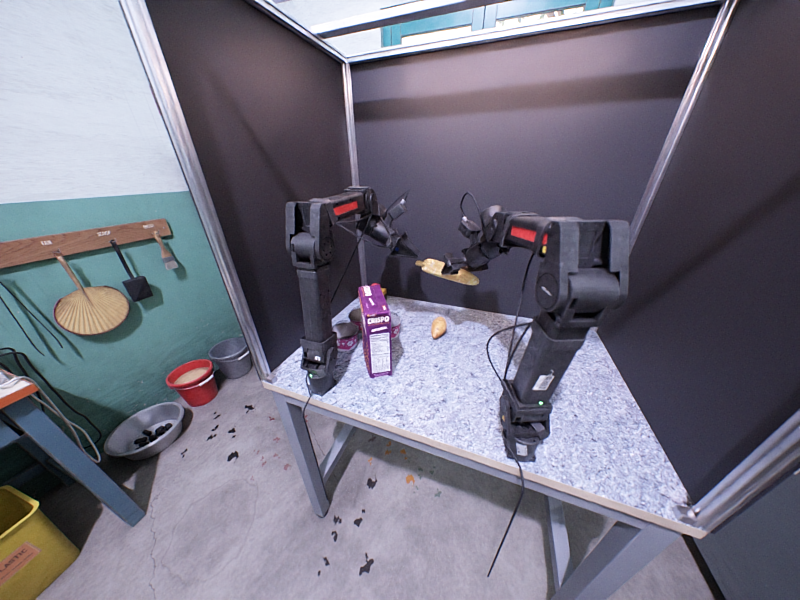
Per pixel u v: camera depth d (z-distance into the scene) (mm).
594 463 482
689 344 483
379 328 611
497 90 697
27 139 960
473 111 736
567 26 590
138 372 1389
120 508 968
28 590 828
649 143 639
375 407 601
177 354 1563
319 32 648
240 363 1709
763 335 360
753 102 433
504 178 783
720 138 489
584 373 695
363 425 617
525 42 637
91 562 927
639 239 704
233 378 1735
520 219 437
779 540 671
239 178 537
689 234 527
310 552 947
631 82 605
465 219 674
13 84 917
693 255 508
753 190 409
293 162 667
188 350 1621
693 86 563
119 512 967
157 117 1313
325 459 1037
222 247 511
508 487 1135
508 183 785
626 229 301
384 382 671
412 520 1030
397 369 715
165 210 1402
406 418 573
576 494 453
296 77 635
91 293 1139
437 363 736
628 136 647
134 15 346
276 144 610
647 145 642
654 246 634
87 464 863
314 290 541
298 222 540
